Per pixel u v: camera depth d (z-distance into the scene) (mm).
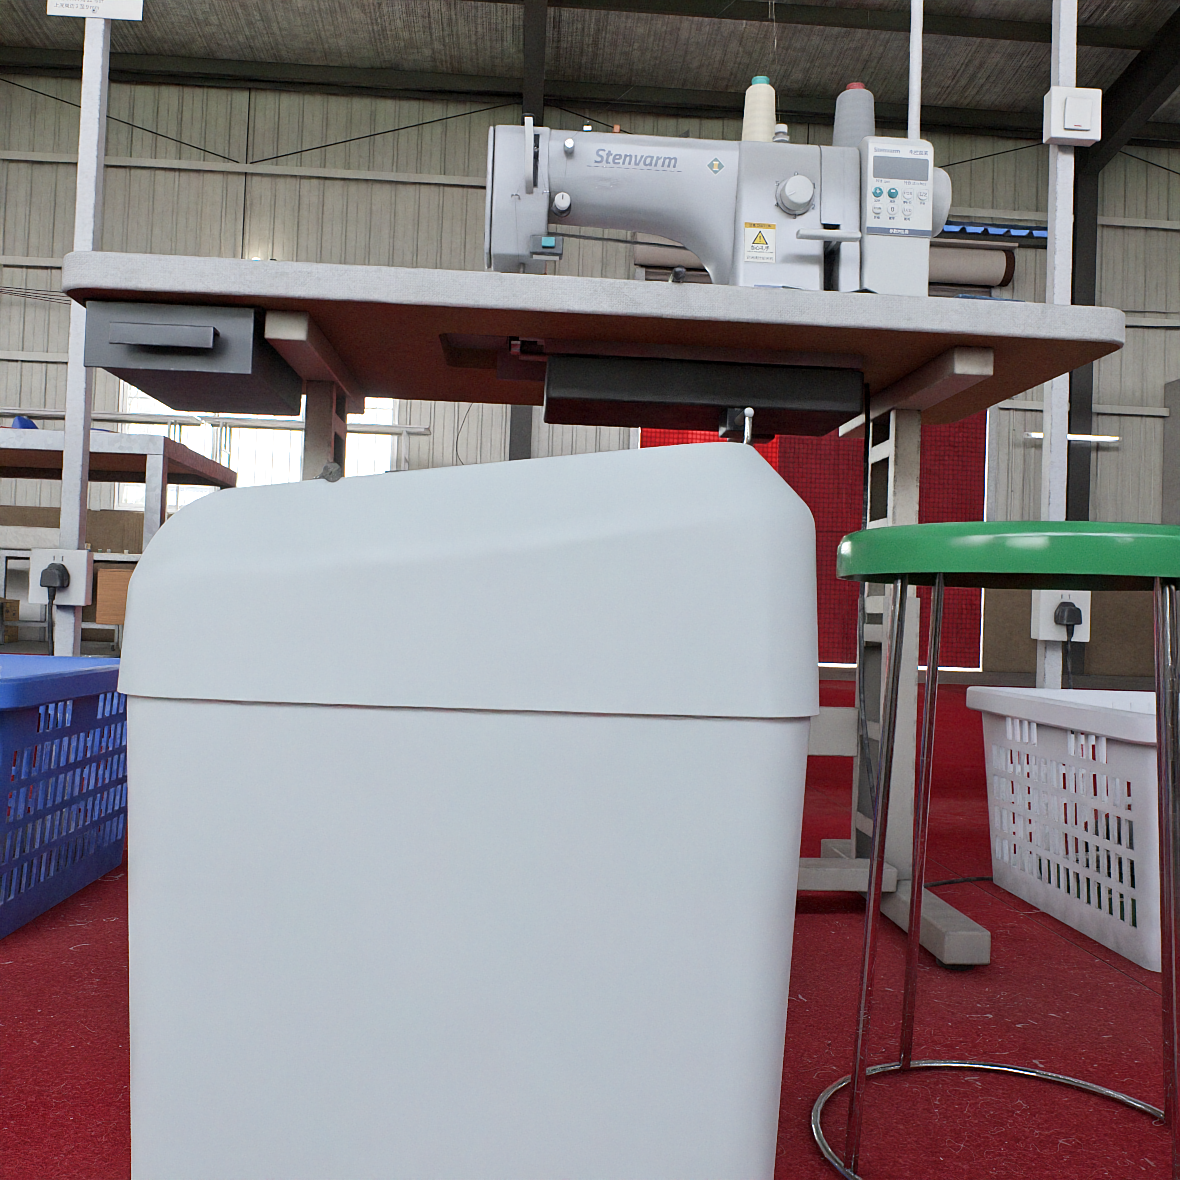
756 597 447
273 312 1215
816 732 1567
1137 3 8960
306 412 1427
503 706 436
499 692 436
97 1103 830
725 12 9069
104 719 1464
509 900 440
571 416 1417
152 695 435
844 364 1328
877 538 761
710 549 446
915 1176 765
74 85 10150
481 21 9409
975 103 10369
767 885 451
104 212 10145
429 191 10334
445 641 436
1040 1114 870
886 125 10524
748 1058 450
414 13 9346
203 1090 438
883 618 1483
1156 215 10781
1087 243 10374
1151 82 9345
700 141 1360
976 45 9533
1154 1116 867
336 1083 438
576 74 10116
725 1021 447
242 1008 438
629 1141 444
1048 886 1494
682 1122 446
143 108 10184
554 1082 442
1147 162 10661
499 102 10295
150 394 1367
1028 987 1183
